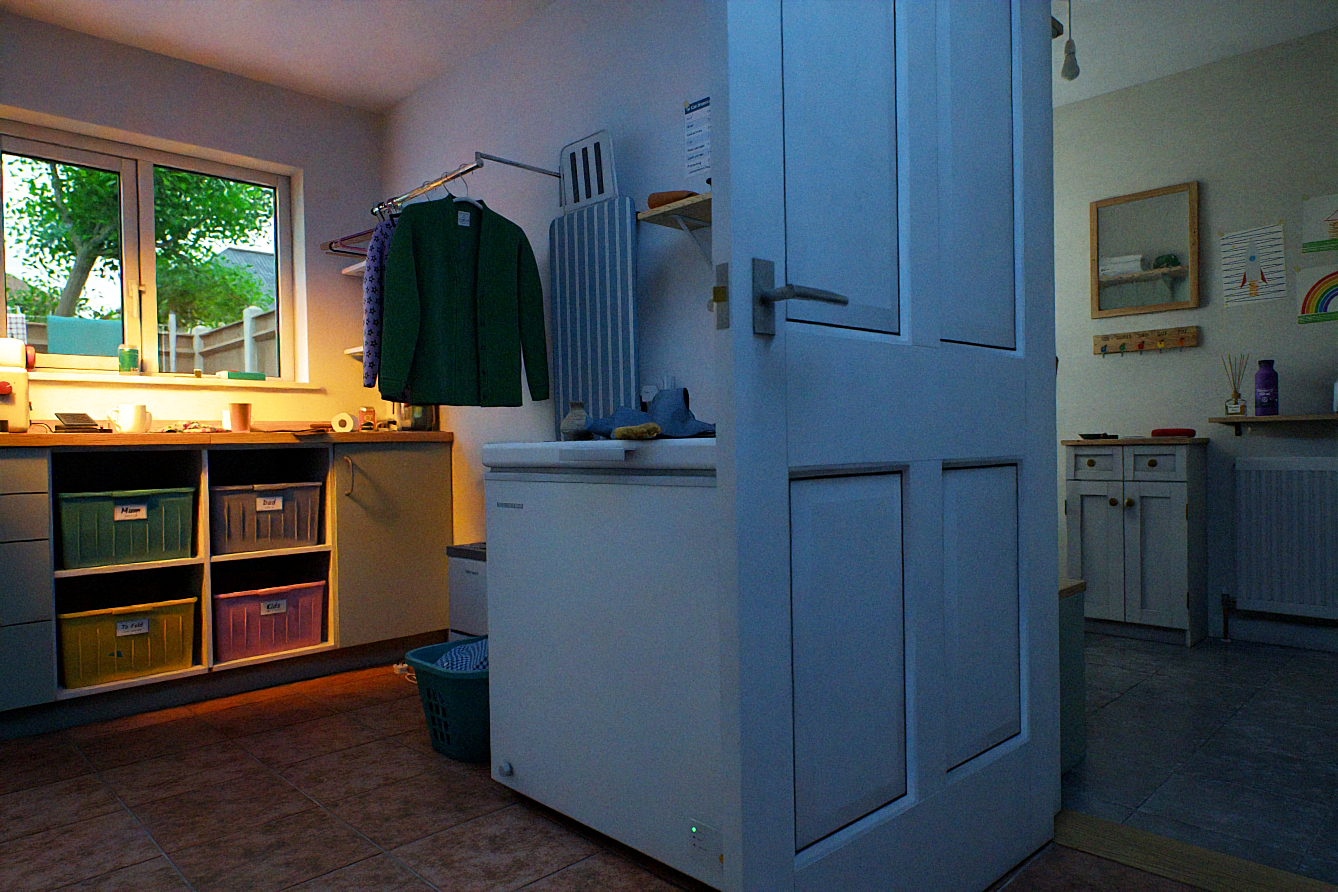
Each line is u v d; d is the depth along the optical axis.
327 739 2.436
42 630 2.484
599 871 1.653
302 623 3.063
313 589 3.085
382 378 2.509
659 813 1.606
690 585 1.533
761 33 1.132
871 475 1.324
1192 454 3.337
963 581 1.502
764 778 1.132
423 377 2.542
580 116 2.798
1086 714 2.532
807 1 1.206
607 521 1.695
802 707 1.201
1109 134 3.724
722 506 1.115
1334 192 3.171
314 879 1.643
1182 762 2.149
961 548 1.498
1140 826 1.802
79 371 3.135
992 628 1.575
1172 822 1.817
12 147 3.008
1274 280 3.308
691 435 1.704
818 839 1.231
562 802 1.823
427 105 3.511
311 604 3.083
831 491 1.247
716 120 1.107
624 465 1.653
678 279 2.490
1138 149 3.642
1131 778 2.054
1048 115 1.848
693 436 1.706
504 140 3.116
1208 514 3.487
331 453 3.106
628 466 1.646
